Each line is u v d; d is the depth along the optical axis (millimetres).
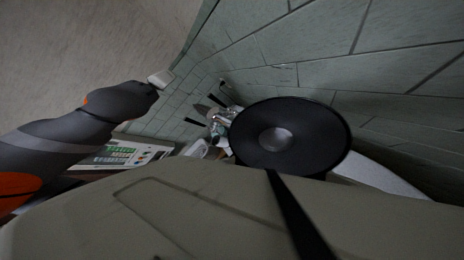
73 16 395
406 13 103
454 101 141
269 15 174
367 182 228
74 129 227
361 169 242
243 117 116
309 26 156
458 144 191
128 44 502
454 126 168
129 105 272
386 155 373
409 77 145
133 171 59
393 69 147
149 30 503
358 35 137
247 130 163
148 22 486
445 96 142
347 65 176
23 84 441
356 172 245
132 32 484
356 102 235
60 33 405
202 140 1153
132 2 416
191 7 261
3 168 180
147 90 324
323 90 259
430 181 364
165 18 383
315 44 174
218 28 270
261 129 249
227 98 1001
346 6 120
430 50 114
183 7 277
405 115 198
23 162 194
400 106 188
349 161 260
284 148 248
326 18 138
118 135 714
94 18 417
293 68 249
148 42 528
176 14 323
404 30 112
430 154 251
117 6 423
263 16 180
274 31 194
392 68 146
